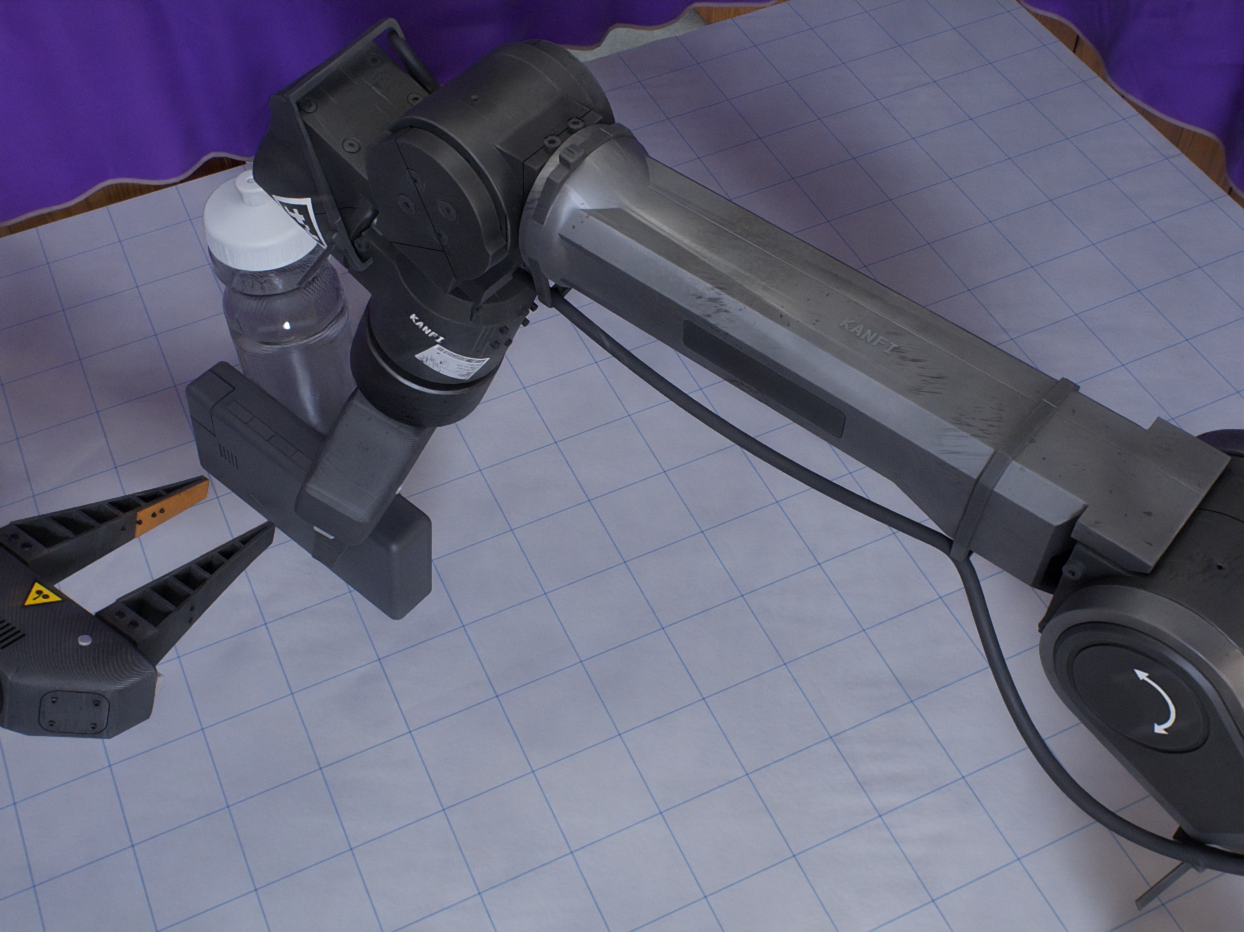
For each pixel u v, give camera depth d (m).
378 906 0.806
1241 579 0.408
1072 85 1.231
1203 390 1.023
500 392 1.034
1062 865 0.814
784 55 1.263
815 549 0.947
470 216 0.501
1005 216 1.134
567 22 1.253
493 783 0.850
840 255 1.112
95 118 1.129
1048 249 1.111
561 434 1.009
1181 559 0.413
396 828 0.834
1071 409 0.441
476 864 0.820
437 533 0.960
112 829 0.837
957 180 1.161
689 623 0.914
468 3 1.186
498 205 0.502
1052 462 0.429
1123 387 1.026
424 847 0.827
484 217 0.500
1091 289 1.085
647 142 1.196
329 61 0.558
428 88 0.578
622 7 1.276
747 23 1.292
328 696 0.887
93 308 1.092
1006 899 0.802
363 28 1.163
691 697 0.882
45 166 1.127
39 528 0.710
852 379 0.450
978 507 0.439
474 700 0.884
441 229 0.518
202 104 1.156
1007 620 0.911
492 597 0.929
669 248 0.479
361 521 0.643
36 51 1.068
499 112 0.503
